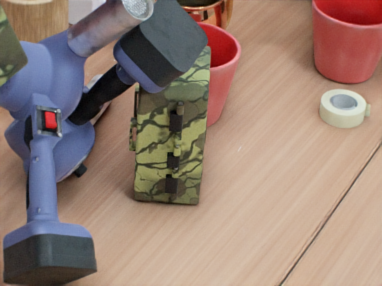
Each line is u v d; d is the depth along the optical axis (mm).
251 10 1526
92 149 1256
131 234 1145
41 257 990
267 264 1121
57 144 1142
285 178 1235
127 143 1268
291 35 1480
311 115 1335
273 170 1245
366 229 1173
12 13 1263
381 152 1284
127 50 1048
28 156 1158
